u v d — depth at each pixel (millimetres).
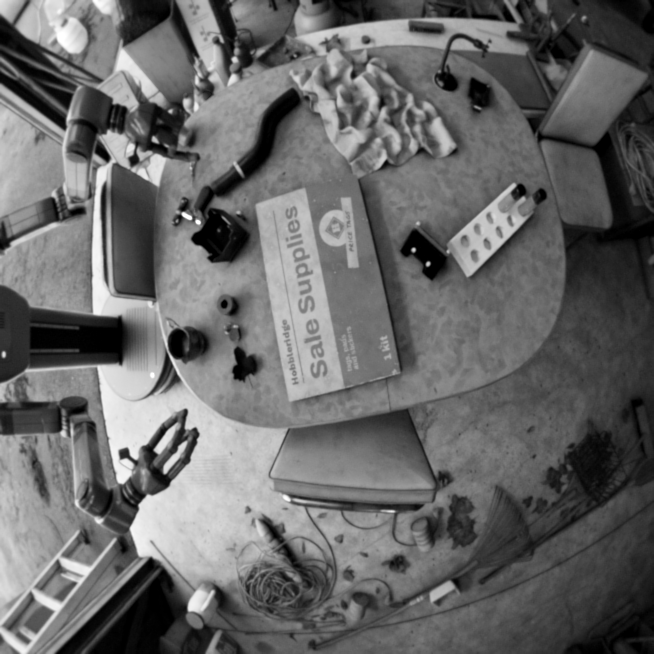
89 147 379
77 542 1397
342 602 1316
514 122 624
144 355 1212
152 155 1557
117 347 1206
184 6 984
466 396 1329
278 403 643
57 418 593
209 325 667
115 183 621
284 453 618
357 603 1232
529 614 1197
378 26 1001
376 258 610
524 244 609
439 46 972
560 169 891
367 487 524
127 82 1160
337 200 623
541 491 1255
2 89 685
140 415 1478
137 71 1648
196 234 615
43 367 764
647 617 993
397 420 795
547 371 1291
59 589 1314
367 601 1252
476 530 1281
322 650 1309
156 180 1547
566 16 1357
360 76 606
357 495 523
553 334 1296
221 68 911
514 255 611
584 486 1126
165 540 1429
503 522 1190
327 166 661
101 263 602
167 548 1426
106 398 1508
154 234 695
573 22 1349
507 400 1307
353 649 1294
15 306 544
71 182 463
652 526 1115
